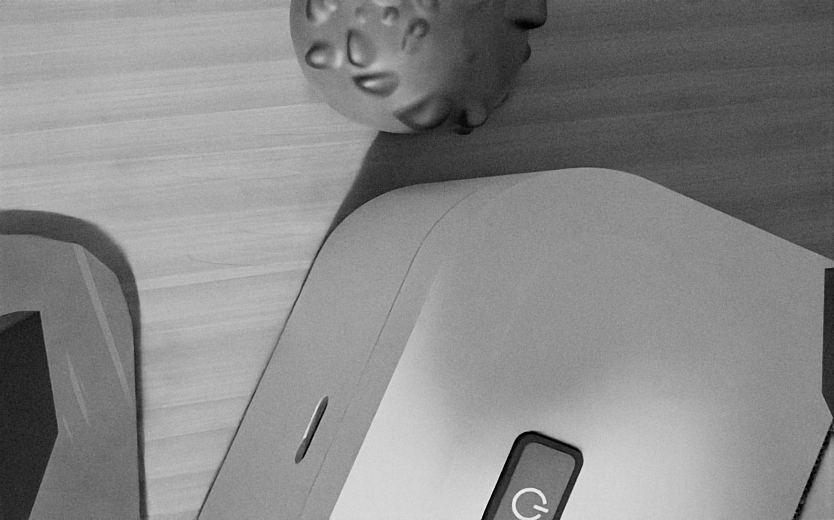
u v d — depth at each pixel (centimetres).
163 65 23.6
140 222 23.5
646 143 25.9
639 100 25.8
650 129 25.9
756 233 21.0
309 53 22.8
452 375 19.6
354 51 22.5
